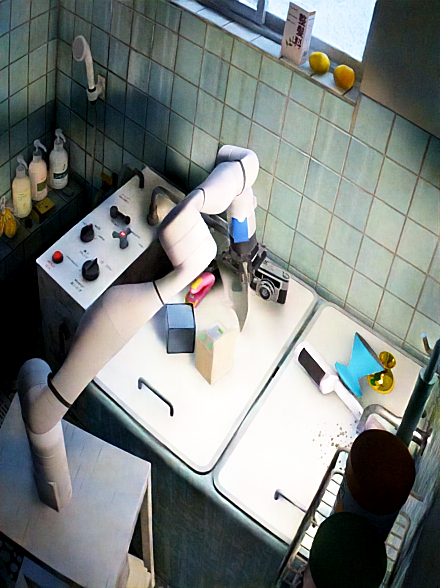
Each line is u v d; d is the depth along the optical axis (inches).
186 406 55.99
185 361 59.66
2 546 57.61
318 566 23.52
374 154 64.19
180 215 41.67
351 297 72.47
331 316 71.70
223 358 58.63
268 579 53.90
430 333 69.91
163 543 60.67
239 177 51.51
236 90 68.00
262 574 53.96
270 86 66.21
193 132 72.96
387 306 70.87
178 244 41.70
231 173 50.41
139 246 65.60
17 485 44.03
